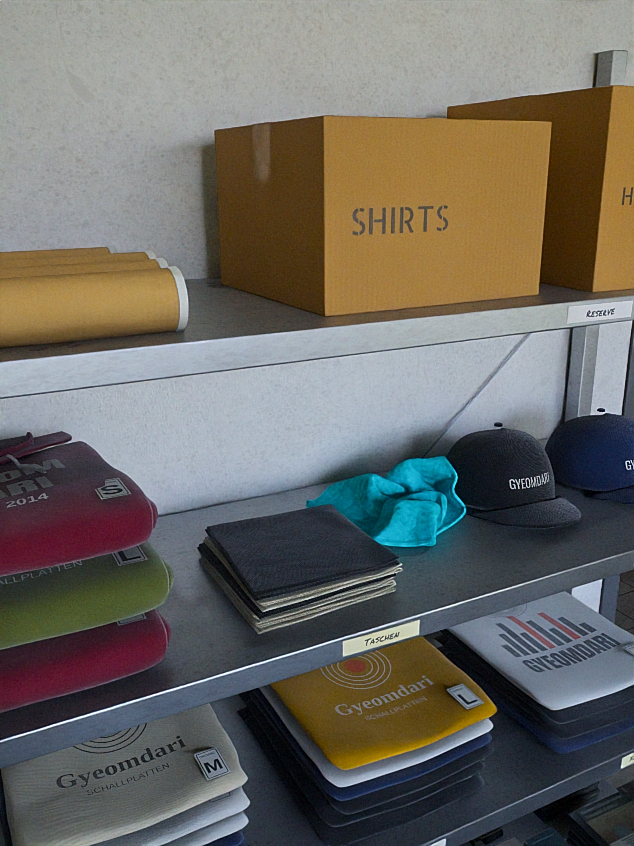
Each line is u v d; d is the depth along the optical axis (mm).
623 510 1226
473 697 1127
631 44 1403
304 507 1246
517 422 1524
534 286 960
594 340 1498
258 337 749
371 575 965
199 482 1246
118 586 782
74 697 800
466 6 1235
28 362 659
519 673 1265
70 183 1040
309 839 1072
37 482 824
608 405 1628
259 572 957
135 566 803
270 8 1098
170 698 814
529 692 1223
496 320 876
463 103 1279
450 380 1421
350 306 844
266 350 756
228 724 1296
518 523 1154
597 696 1221
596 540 1128
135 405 1164
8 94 980
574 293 979
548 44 1323
